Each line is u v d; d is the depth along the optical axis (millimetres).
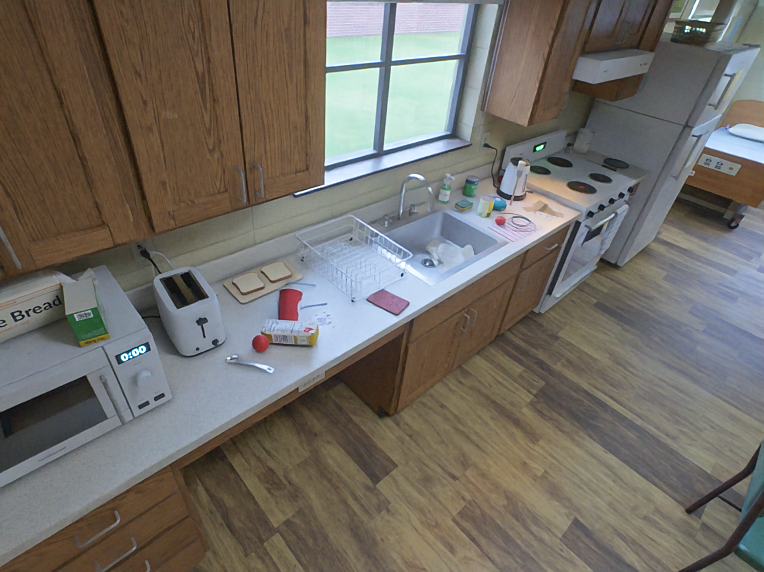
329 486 2012
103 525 1176
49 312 1103
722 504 2104
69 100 890
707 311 3334
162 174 1095
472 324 2347
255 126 1205
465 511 1972
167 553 1451
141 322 1159
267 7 1072
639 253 3946
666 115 3027
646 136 3165
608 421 2434
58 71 855
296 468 2067
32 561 1070
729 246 4205
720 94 2964
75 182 979
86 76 889
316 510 1921
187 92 1045
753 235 4439
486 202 2342
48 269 1121
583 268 3179
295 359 1482
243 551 1768
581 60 2270
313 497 1966
